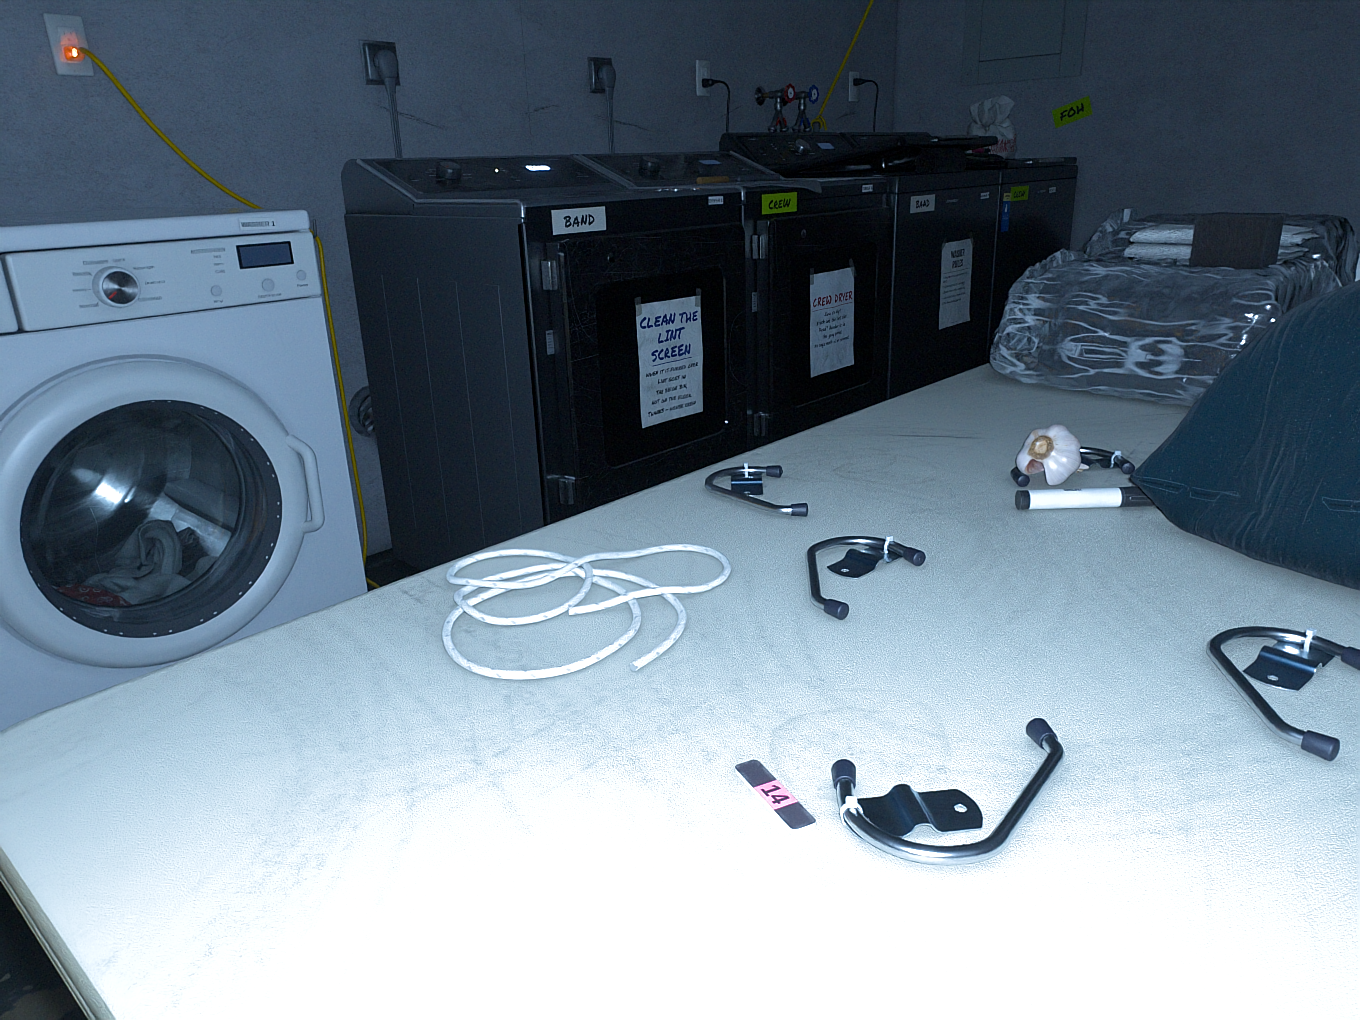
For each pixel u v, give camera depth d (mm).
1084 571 715
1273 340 737
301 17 2318
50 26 1955
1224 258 1136
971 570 723
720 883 418
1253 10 3309
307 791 491
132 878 434
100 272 1397
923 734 521
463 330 2157
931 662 594
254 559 1652
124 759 523
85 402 1390
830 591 696
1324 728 514
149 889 427
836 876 420
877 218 2766
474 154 2746
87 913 414
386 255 2285
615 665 603
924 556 731
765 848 439
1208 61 3436
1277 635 598
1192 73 3478
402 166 2299
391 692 581
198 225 1497
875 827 434
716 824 456
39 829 469
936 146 3022
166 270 1474
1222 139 3471
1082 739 512
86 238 1390
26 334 1364
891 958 376
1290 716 526
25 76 1945
